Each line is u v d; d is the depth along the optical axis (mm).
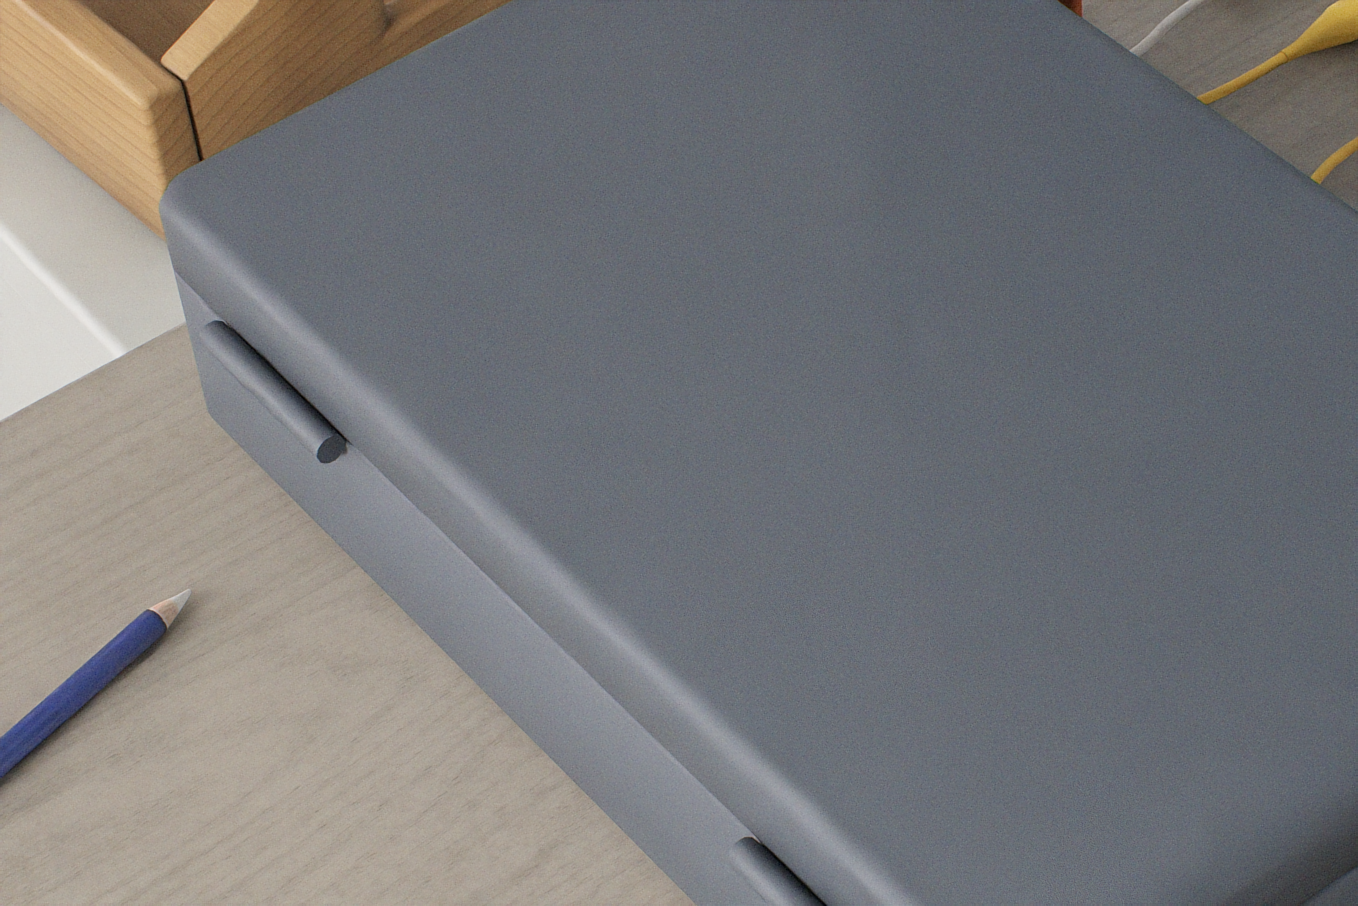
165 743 691
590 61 724
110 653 701
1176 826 583
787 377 659
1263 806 585
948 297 670
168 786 684
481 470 650
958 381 655
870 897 584
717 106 712
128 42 844
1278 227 676
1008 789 591
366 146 712
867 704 606
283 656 704
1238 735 595
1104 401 649
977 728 600
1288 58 792
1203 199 682
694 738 612
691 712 610
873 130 703
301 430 685
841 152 700
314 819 676
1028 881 578
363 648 704
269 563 721
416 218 697
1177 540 625
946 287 672
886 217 686
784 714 606
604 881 660
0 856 676
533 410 659
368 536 700
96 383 760
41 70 869
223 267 696
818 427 650
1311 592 614
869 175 695
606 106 715
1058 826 585
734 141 704
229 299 699
